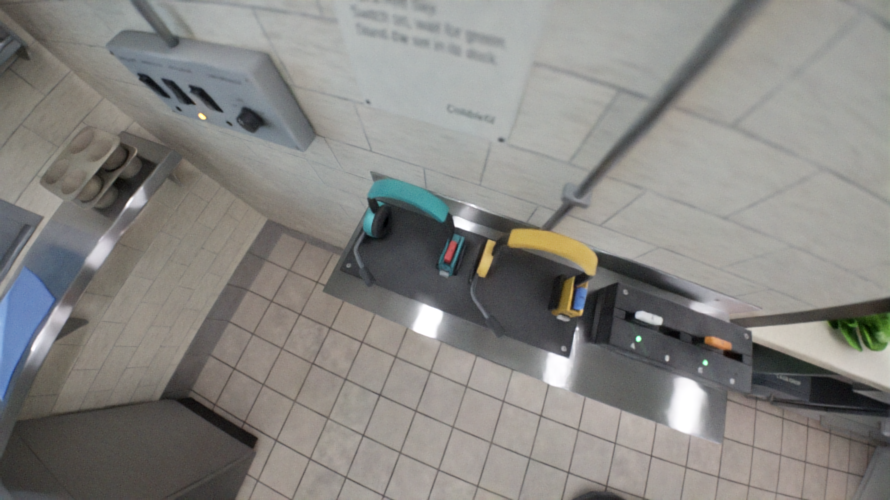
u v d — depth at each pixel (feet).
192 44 1.010
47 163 1.847
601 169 0.842
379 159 1.440
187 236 3.397
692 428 1.255
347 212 2.541
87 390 2.623
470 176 1.275
